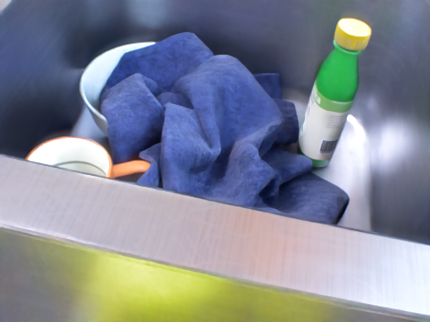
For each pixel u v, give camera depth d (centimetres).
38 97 50.4
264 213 28.0
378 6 55.1
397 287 25.3
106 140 58.0
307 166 53.7
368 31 47.6
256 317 26.7
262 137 48.8
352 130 63.3
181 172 46.2
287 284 24.9
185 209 27.7
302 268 25.6
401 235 44.7
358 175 57.7
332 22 57.6
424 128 45.3
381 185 53.5
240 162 47.3
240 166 47.2
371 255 26.6
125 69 59.8
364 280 25.4
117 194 27.9
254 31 60.2
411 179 45.6
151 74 61.2
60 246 25.8
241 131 52.8
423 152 44.2
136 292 27.3
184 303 27.1
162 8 60.4
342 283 25.2
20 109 47.0
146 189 28.4
